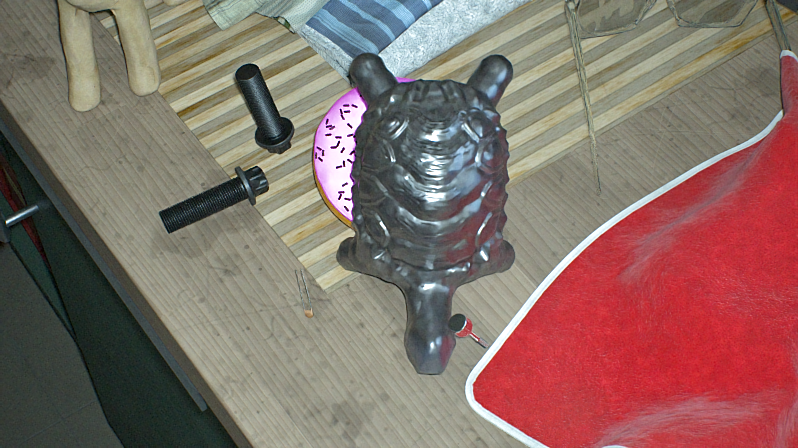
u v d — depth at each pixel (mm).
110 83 939
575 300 819
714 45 950
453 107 764
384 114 771
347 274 834
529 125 906
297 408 779
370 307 821
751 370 761
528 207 866
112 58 954
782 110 911
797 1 959
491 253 799
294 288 830
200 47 956
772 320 765
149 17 976
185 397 1093
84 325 1419
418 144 755
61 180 888
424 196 753
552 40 955
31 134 912
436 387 786
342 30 923
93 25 974
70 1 859
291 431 770
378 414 775
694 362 774
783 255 787
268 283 833
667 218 853
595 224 857
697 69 936
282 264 842
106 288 1167
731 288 781
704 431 723
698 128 905
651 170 883
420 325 772
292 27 921
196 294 829
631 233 848
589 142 899
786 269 786
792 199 792
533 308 816
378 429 770
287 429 770
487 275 834
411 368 794
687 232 805
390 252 780
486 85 782
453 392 784
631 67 938
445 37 932
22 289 1958
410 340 773
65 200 907
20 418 1827
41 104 928
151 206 871
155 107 924
